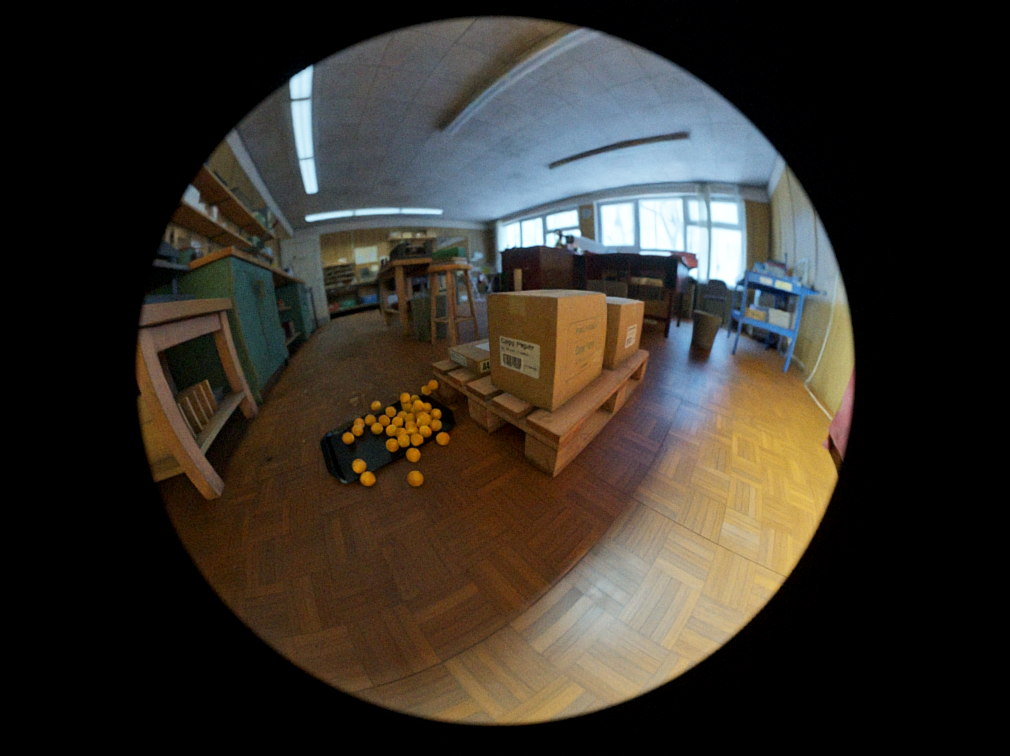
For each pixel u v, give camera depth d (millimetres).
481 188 4059
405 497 447
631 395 823
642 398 793
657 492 395
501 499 447
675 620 130
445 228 6409
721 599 116
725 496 311
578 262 2355
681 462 458
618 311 640
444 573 285
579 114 1421
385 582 252
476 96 1176
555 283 1965
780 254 1208
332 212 3608
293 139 987
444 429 692
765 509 217
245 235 1303
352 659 98
